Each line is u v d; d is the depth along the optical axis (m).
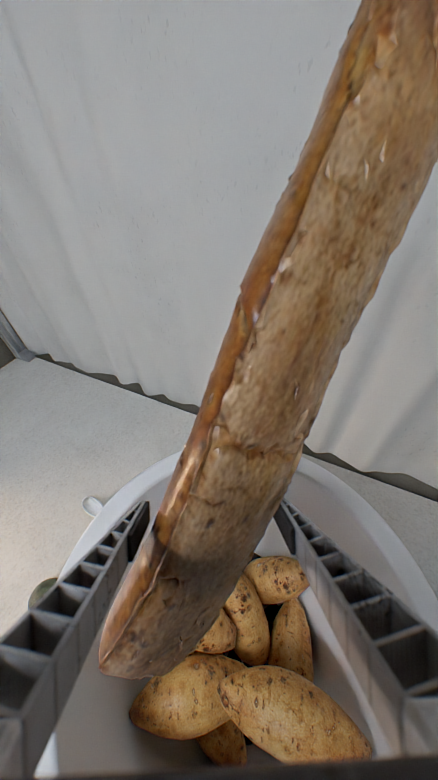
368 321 0.348
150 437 0.618
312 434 0.551
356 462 0.534
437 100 0.089
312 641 0.324
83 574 0.090
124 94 0.305
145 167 0.349
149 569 0.117
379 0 0.082
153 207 0.381
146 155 0.340
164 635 0.122
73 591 0.079
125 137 0.334
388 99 0.084
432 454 0.470
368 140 0.086
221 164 0.298
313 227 0.090
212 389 0.107
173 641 0.127
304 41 0.224
